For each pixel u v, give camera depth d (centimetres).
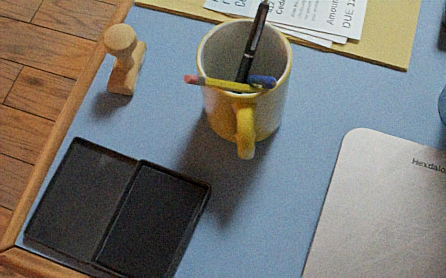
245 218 63.4
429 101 68.3
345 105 68.3
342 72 70.0
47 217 63.5
